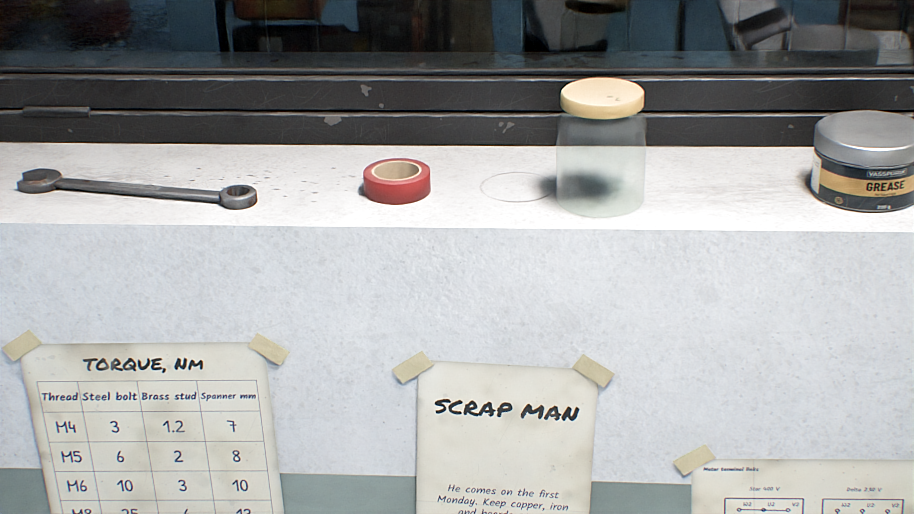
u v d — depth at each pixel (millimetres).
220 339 1264
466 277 1217
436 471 1304
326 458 1309
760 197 1230
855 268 1182
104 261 1240
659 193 1244
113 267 1242
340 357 1262
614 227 1188
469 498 1313
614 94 1184
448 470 1302
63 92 1364
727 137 1323
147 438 1315
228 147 1363
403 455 1301
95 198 1270
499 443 1285
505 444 1285
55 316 1268
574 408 1262
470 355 1249
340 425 1292
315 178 1294
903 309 1195
